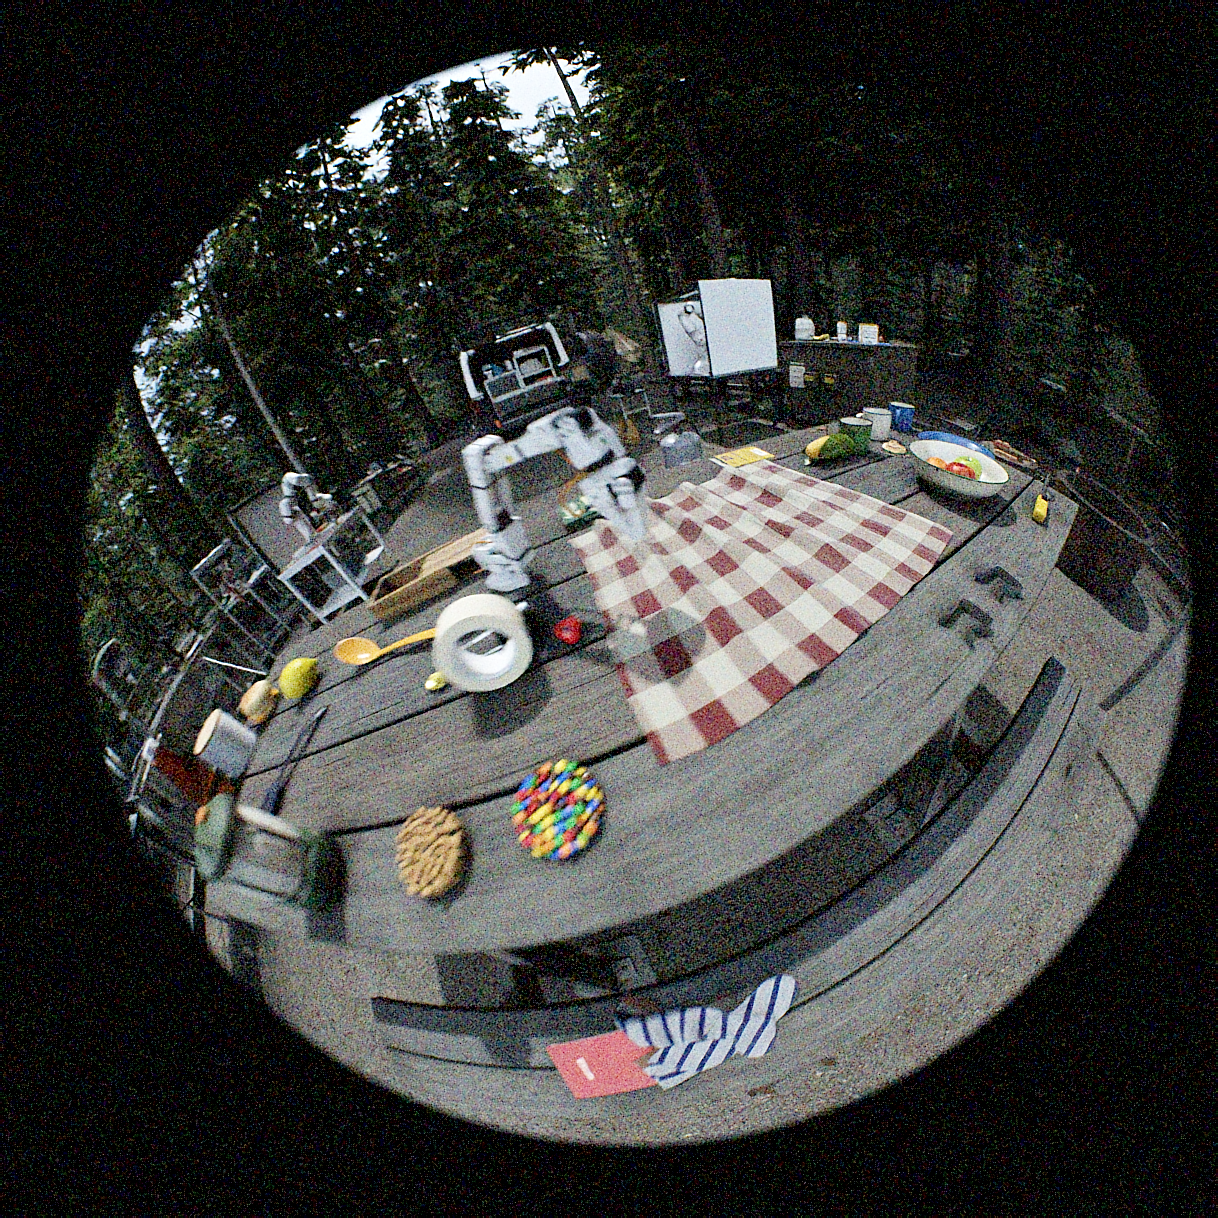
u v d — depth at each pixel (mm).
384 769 304
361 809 262
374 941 143
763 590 389
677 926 563
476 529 2745
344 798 274
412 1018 175
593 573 500
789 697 279
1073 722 264
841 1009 156
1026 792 254
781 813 206
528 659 363
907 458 579
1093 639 562
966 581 304
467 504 3452
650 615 404
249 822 127
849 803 194
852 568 377
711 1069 128
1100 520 541
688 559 471
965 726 423
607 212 5529
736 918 548
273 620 1790
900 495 476
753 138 2204
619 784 257
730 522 519
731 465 701
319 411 5615
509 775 281
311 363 5077
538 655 398
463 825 245
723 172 3275
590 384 3192
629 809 238
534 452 317
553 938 163
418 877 188
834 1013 155
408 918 170
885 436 663
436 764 302
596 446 297
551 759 288
